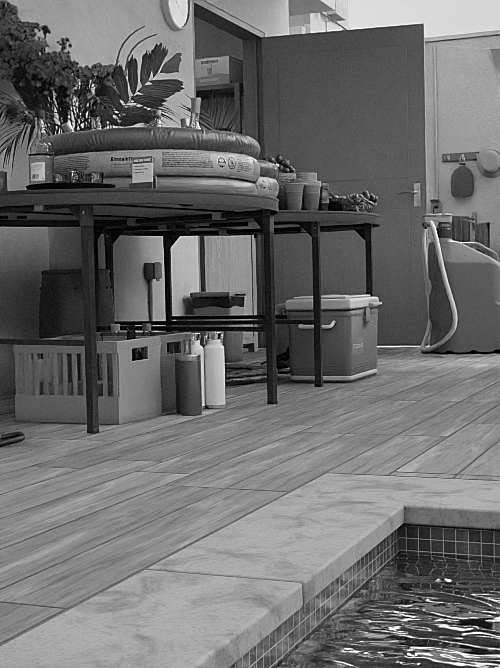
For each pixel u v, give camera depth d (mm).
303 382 4961
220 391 4009
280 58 7438
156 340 3845
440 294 6583
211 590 1649
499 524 2169
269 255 4087
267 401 4125
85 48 5365
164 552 1889
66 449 3102
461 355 6454
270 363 4110
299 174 4952
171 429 3476
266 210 4083
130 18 5785
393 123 7253
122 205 3787
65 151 3728
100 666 1332
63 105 4593
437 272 6595
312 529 2036
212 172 3718
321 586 1762
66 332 4647
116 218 4584
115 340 3932
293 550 1881
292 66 7418
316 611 1779
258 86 7539
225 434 3333
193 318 5699
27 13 4909
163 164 3638
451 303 6483
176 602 1592
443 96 10033
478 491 2361
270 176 4598
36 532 2065
